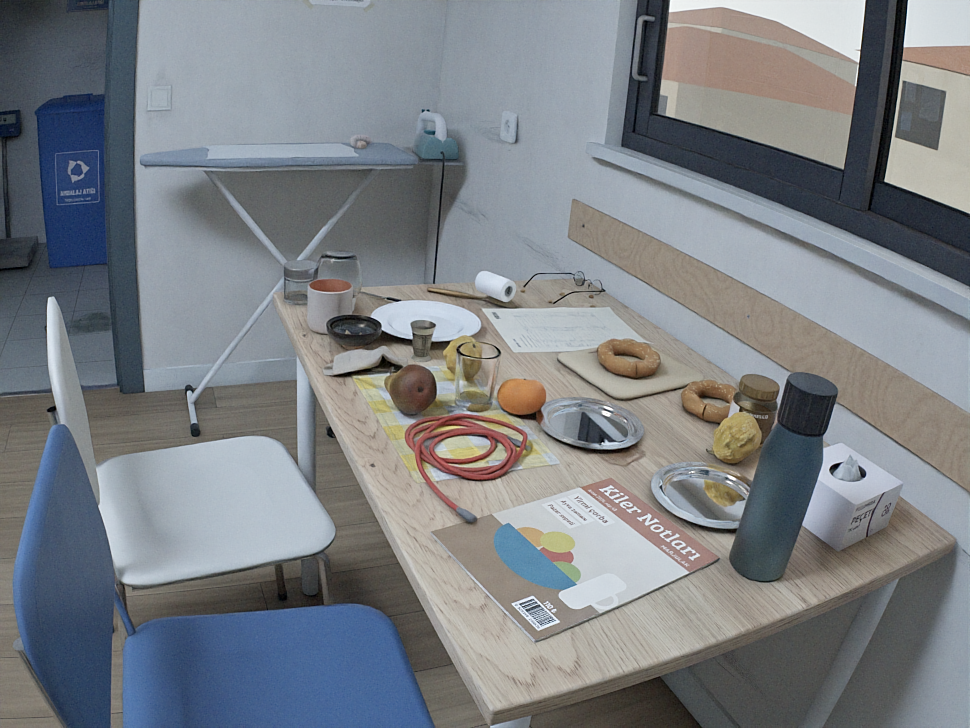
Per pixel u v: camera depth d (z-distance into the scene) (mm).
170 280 2559
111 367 2817
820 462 767
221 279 2632
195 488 1383
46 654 584
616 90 1691
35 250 4116
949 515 945
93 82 4011
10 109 3855
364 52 2497
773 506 783
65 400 975
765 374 1318
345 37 2451
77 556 774
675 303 1550
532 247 2110
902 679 1010
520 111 2102
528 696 652
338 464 2372
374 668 1025
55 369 979
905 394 1013
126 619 997
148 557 1177
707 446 1113
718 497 983
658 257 1574
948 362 944
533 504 936
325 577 1320
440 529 873
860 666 1100
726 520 934
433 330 1286
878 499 880
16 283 3584
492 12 2205
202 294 2625
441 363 1303
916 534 914
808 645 1221
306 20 2377
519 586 791
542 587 792
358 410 1126
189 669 973
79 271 3816
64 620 664
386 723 933
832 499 884
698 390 1243
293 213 2638
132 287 2496
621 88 1694
